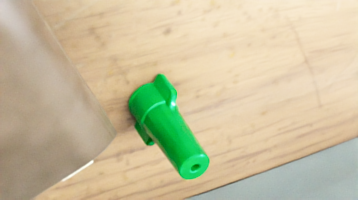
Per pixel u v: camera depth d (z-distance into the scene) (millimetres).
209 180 209
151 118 155
